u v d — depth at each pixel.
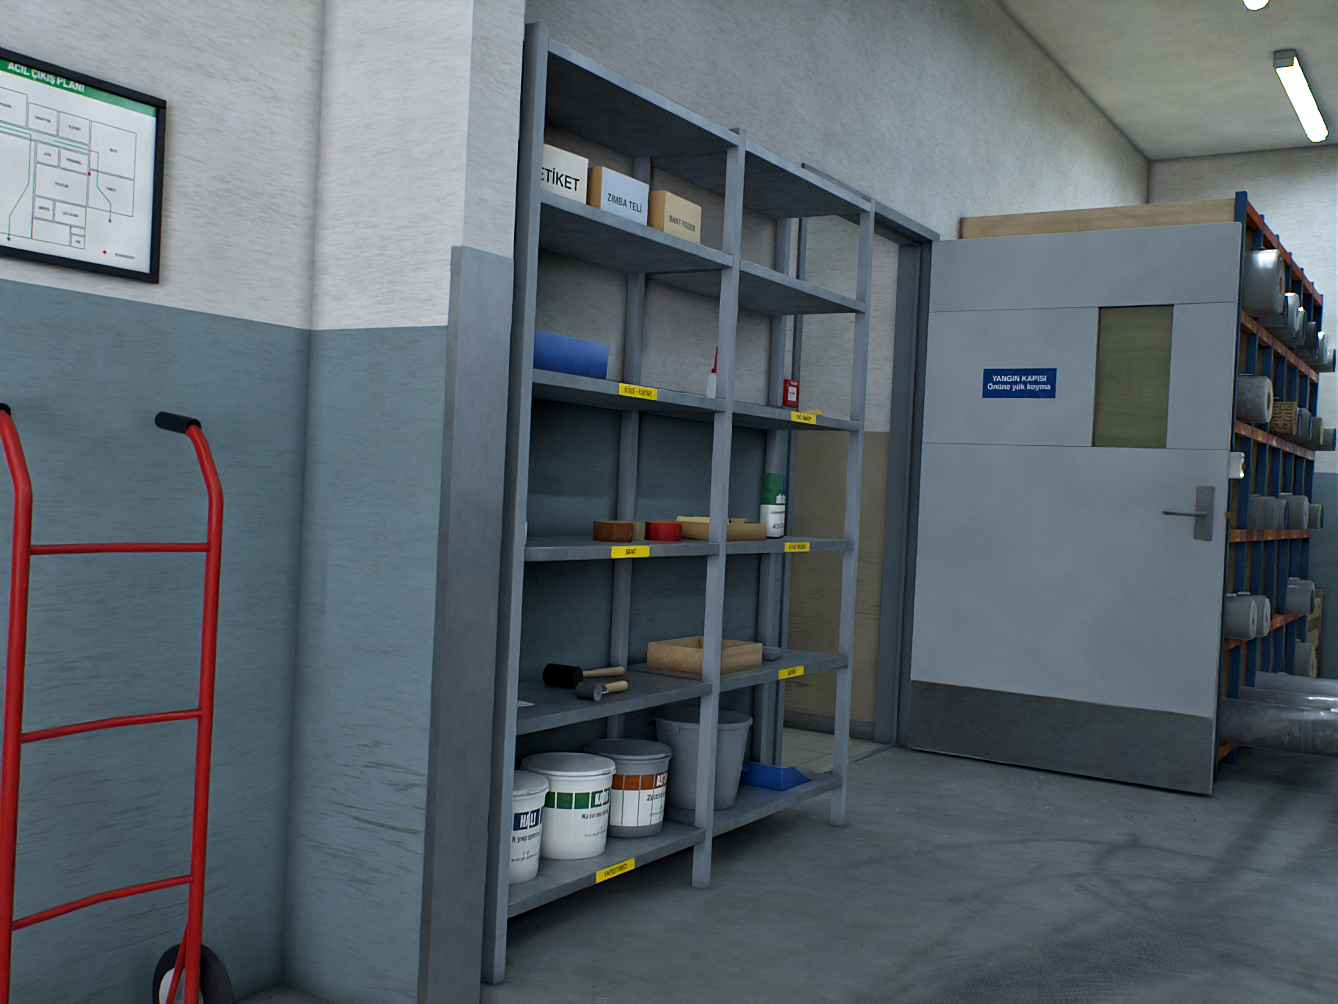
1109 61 6.837
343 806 2.609
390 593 2.550
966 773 5.103
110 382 2.301
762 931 3.157
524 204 2.733
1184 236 4.952
